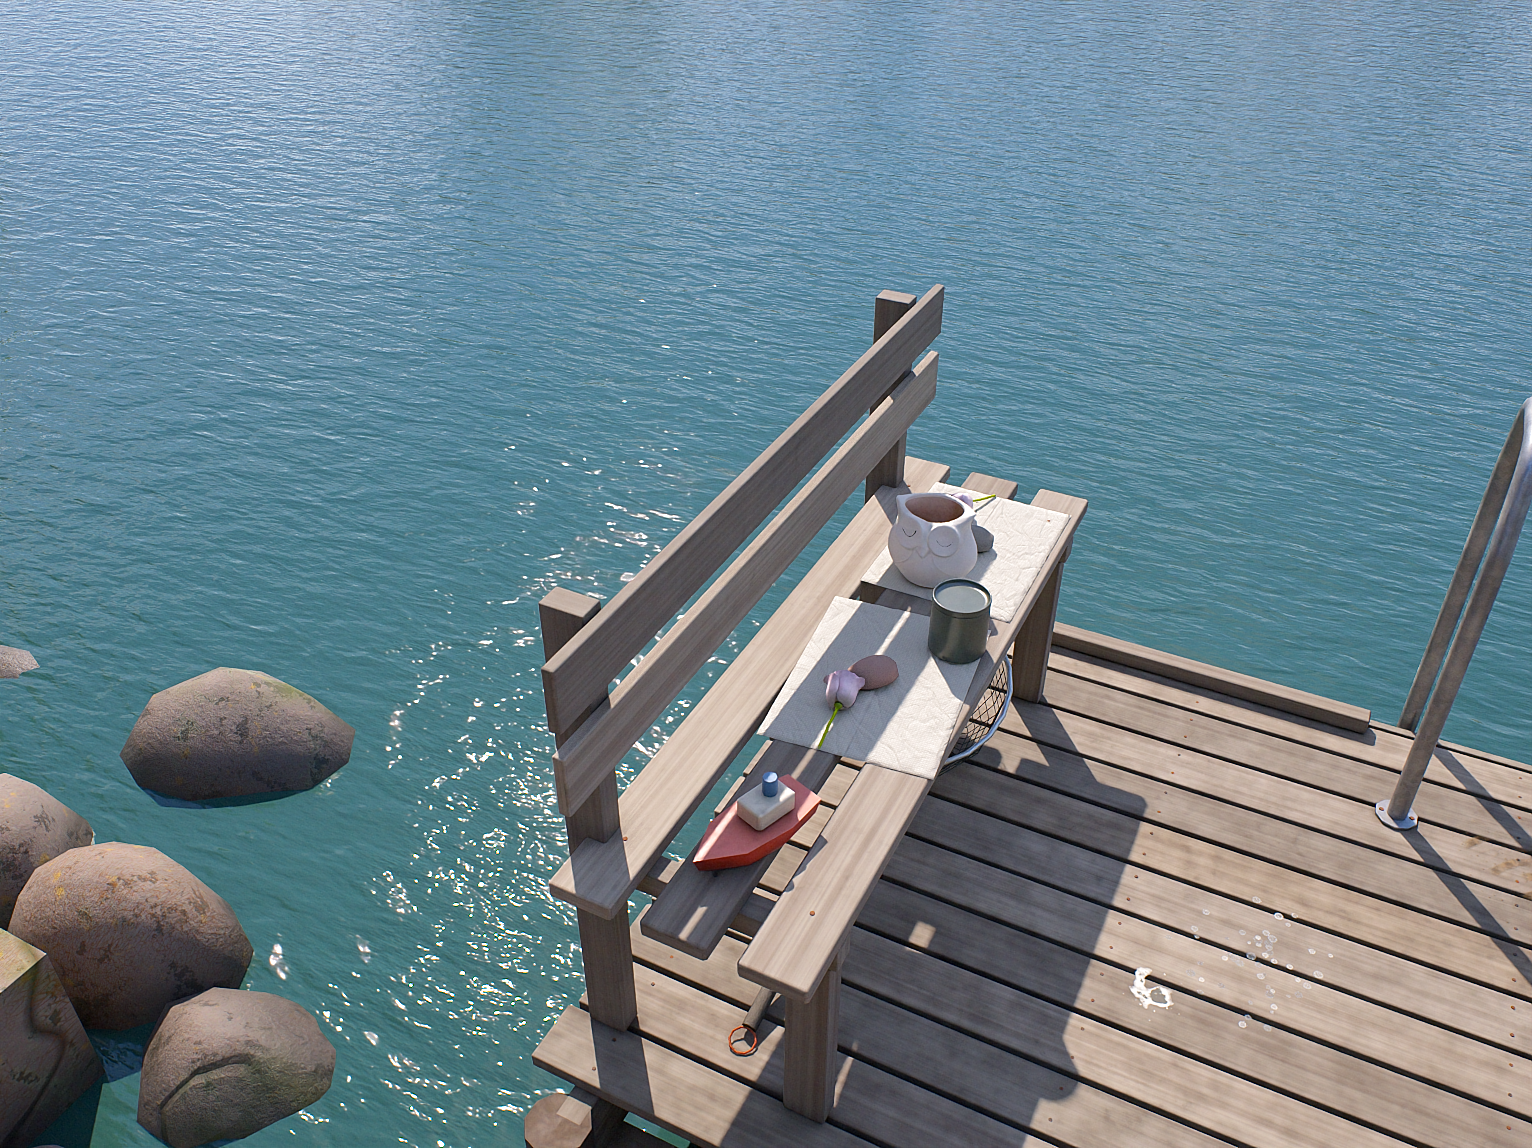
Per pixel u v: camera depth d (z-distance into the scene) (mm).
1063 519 2554
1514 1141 1940
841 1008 2140
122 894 2483
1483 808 2519
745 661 2185
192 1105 2305
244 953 2624
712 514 1828
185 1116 2295
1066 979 2188
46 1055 2286
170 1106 2311
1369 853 2423
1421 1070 2041
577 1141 1975
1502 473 2367
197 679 3114
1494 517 2421
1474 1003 2146
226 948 2582
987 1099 2001
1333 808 2520
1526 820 2492
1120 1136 1950
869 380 2269
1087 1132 1955
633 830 1864
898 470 2636
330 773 3094
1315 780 2585
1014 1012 2133
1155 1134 1952
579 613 1614
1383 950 2247
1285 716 2745
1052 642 2942
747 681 2142
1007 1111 1984
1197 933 2269
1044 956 2228
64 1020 2303
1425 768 2405
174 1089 2324
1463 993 2163
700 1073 2040
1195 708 2766
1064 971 2202
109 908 2467
